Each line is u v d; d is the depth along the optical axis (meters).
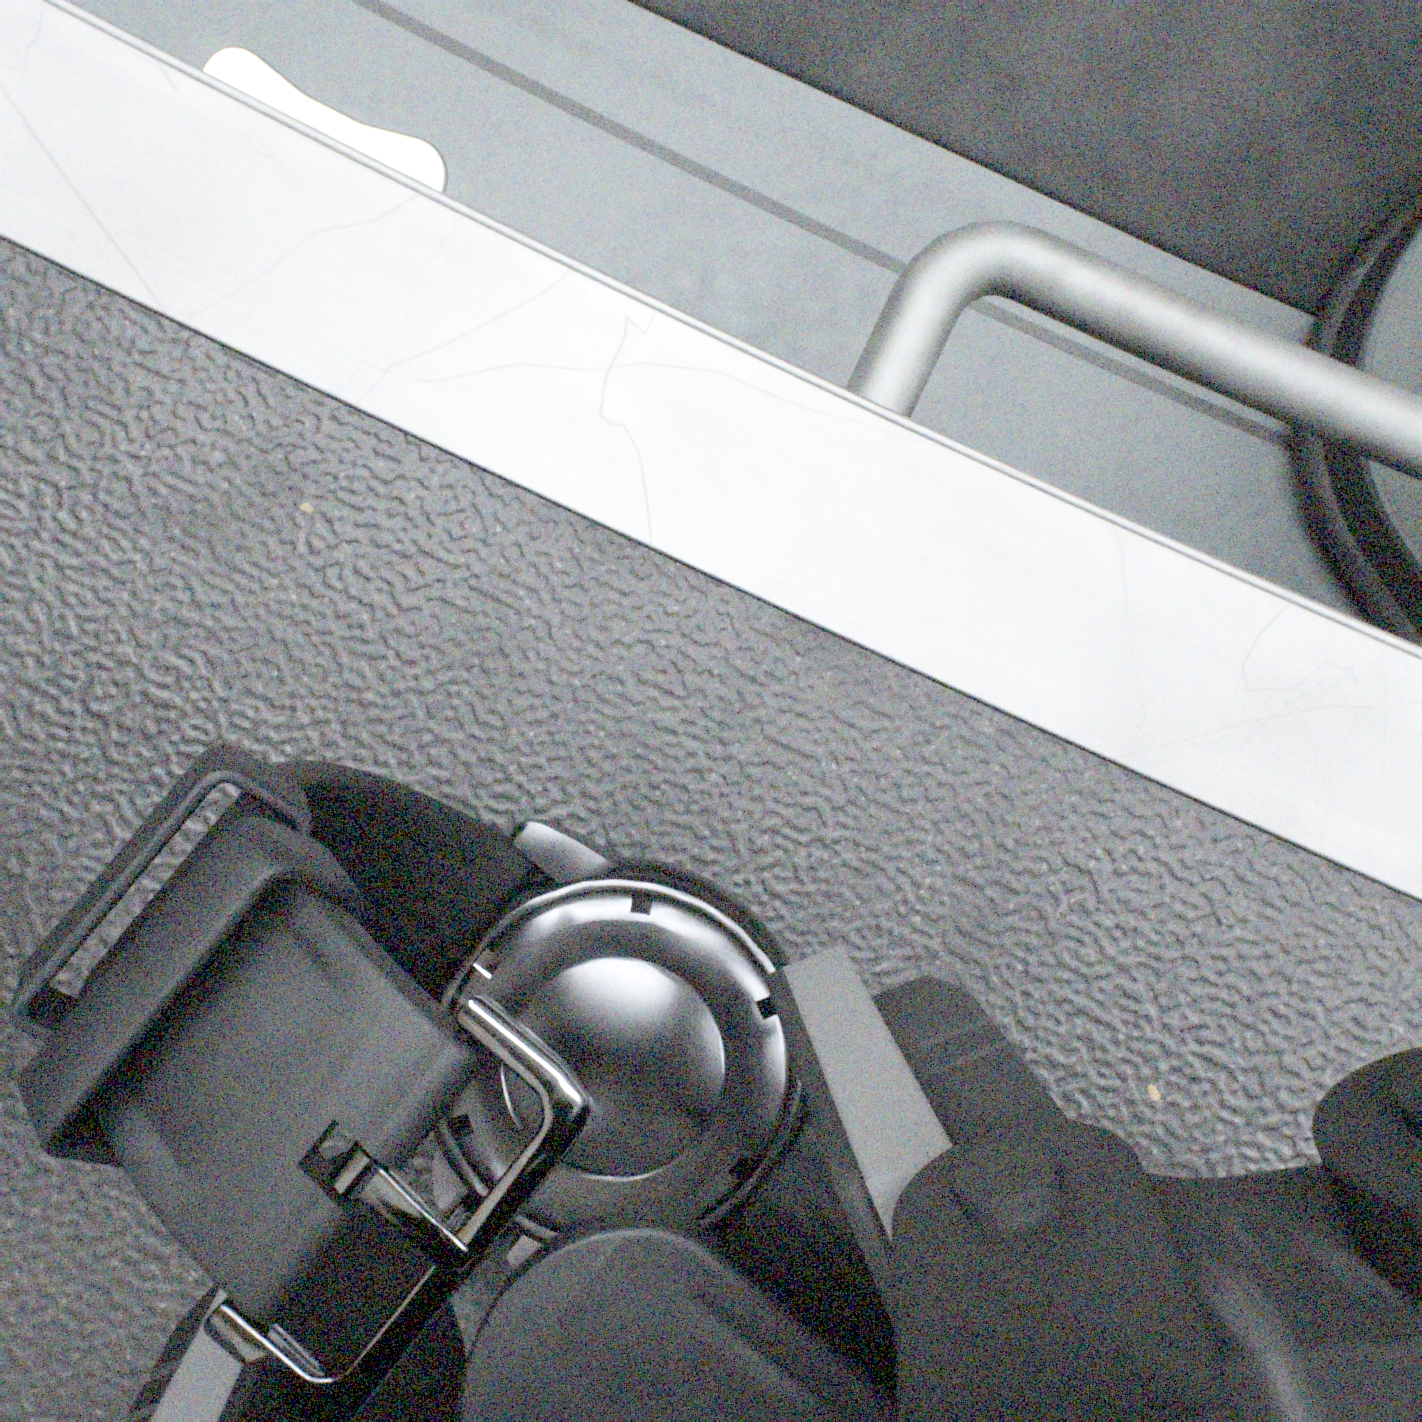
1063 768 0.148
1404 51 0.692
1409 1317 0.054
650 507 0.146
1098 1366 0.050
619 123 0.697
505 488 0.147
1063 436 0.703
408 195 0.144
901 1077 0.079
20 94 0.144
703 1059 0.136
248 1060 0.080
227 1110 0.080
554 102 0.697
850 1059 0.083
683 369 0.145
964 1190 0.061
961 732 0.148
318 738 0.148
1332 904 0.148
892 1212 0.070
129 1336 0.150
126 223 0.145
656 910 0.135
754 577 0.146
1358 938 0.148
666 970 0.135
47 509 0.147
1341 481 0.663
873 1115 0.076
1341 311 0.670
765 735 0.148
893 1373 0.121
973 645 0.146
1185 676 0.146
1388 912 0.148
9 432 0.146
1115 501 0.704
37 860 0.148
